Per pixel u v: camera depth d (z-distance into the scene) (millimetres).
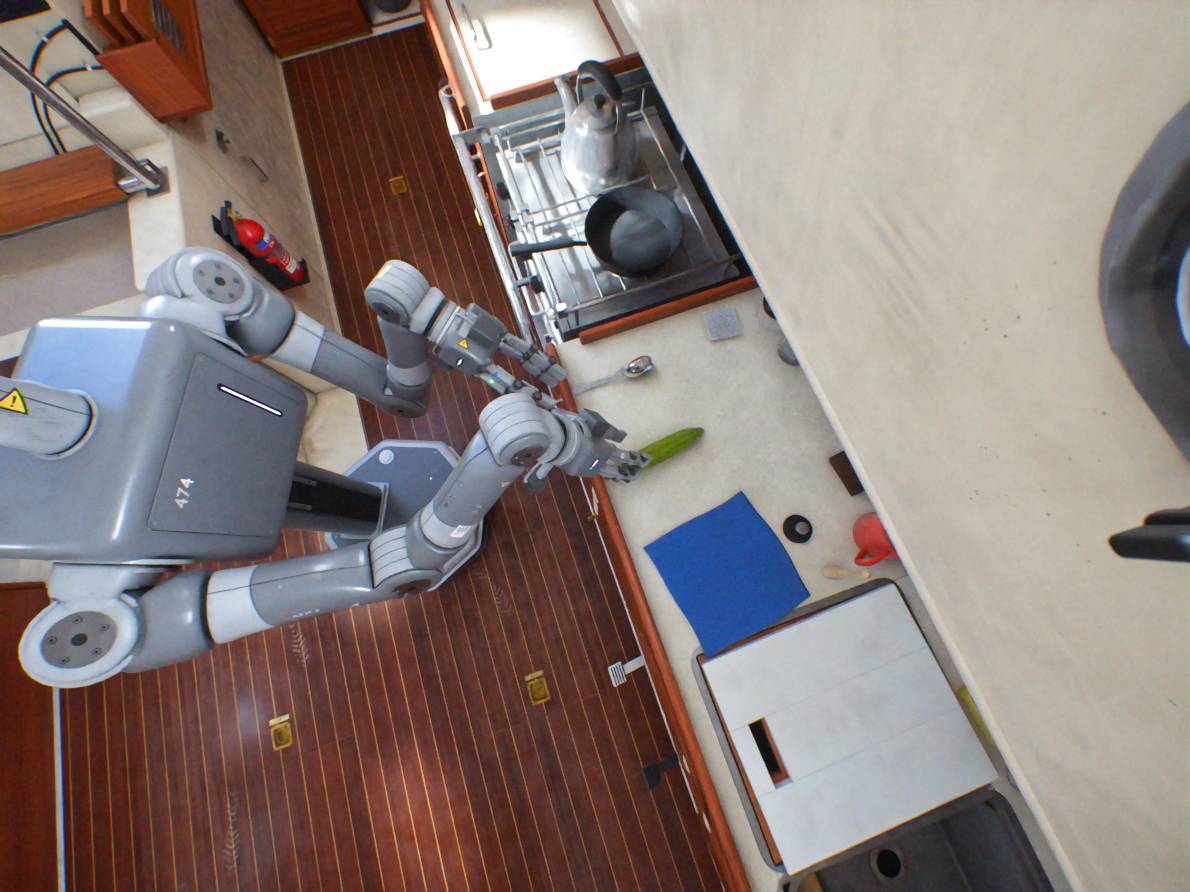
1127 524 171
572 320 915
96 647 469
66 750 1502
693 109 431
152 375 499
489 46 1043
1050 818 304
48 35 1011
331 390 1810
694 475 771
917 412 272
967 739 647
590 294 934
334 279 1943
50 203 1103
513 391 643
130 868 1411
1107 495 175
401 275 573
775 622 706
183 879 1399
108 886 1400
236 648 1569
